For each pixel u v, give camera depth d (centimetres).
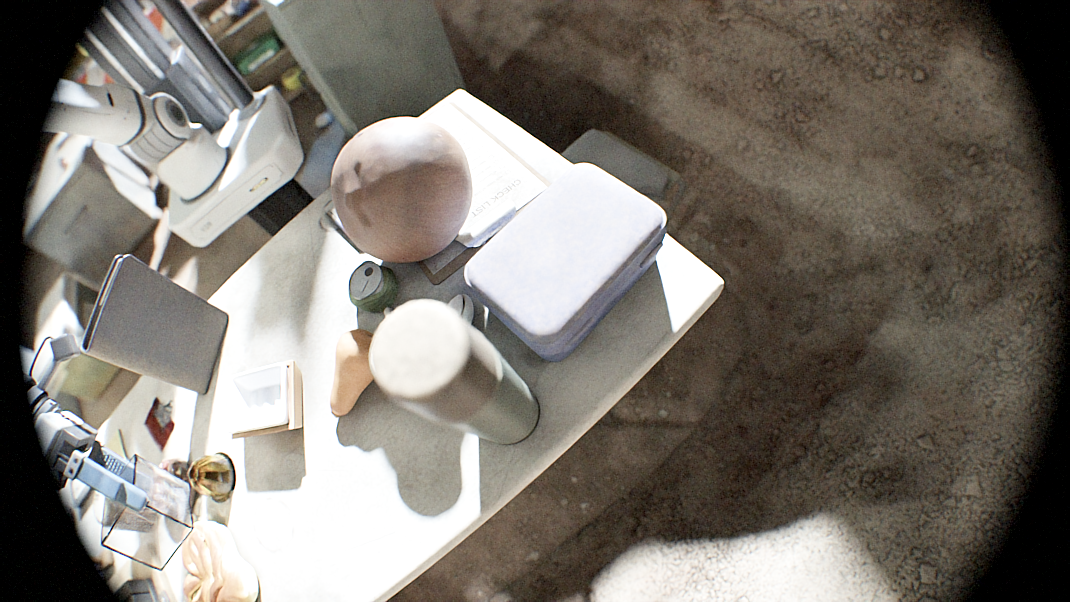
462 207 50.8
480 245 59.3
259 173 74.1
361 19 104.7
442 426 49.4
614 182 49.4
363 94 123.1
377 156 44.1
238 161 74.0
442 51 132.1
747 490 84.2
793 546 62.8
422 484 46.6
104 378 148.9
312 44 99.7
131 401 58.3
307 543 44.7
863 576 47.7
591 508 107.4
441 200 47.4
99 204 152.9
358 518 45.6
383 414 51.1
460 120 71.3
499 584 101.3
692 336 123.8
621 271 44.9
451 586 102.3
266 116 79.2
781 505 73.7
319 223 67.0
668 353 122.8
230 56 189.7
